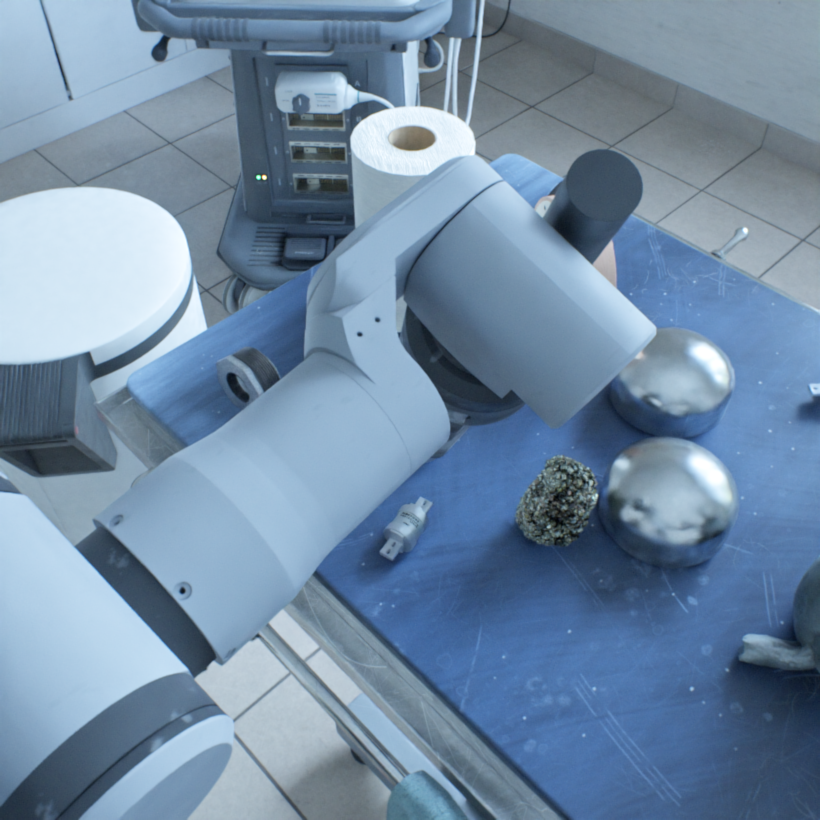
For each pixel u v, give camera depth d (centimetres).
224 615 30.3
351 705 133.9
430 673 69.0
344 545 76.8
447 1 148.9
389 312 35.2
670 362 82.5
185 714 25.1
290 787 136.6
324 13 147.5
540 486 72.9
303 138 188.7
